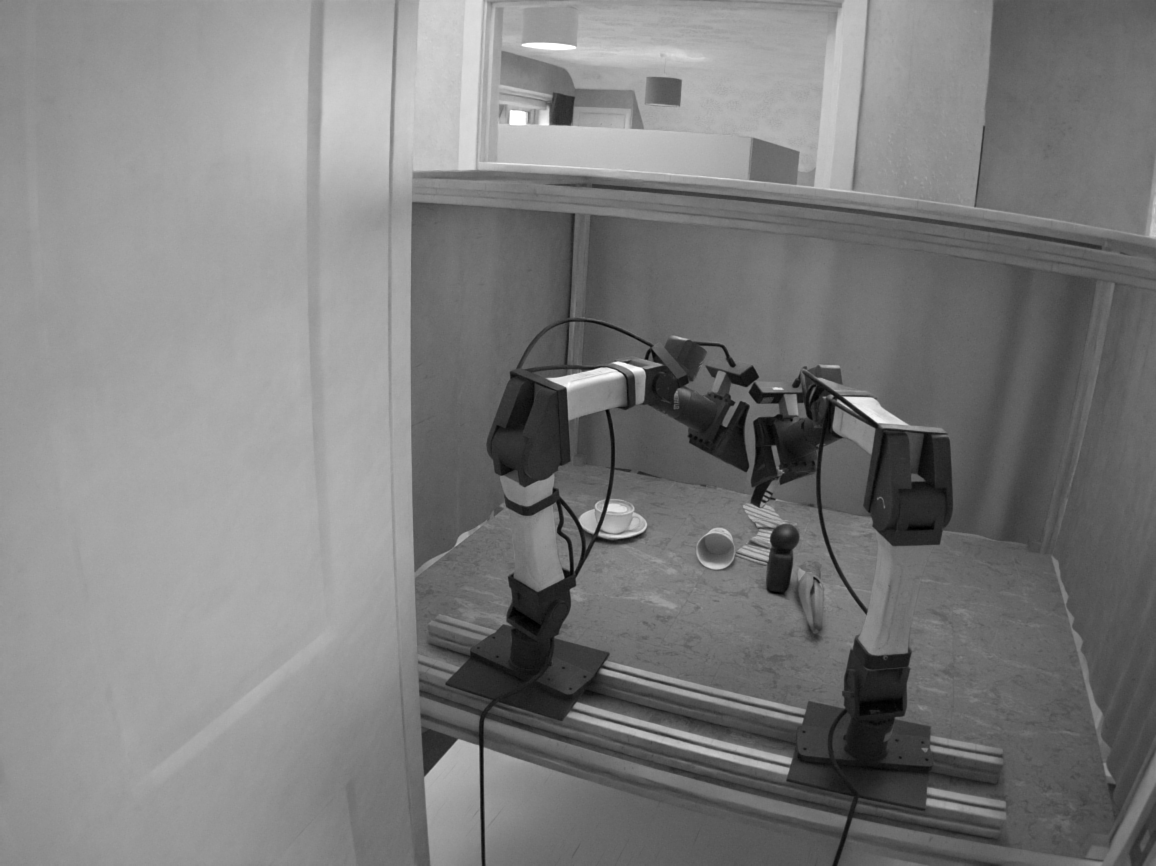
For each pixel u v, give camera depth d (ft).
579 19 15.121
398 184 2.950
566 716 3.928
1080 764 3.743
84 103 1.533
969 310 6.059
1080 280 5.674
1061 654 4.772
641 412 7.322
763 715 4.004
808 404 4.214
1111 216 8.342
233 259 2.096
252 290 2.191
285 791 2.634
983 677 4.549
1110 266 2.534
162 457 1.961
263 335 2.268
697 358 4.424
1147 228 8.516
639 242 6.858
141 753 1.991
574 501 6.755
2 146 1.358
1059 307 5.774
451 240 5.163
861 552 6.123
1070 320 5.780
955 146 6.058
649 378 4.155
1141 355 4.623
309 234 2.403
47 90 1.448
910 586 3.411
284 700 2.586
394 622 3.242
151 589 1.973
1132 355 4.805
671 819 5.604
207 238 1.988
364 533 2.939
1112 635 4.246
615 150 11.871
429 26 7.338
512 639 4.157
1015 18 8.120
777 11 12.679
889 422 3.557
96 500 1.779
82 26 1.471
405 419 3.286
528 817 5.549
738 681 4.494
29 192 1.449
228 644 2.296
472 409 5.861
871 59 6.098
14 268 1.449
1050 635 4.996
